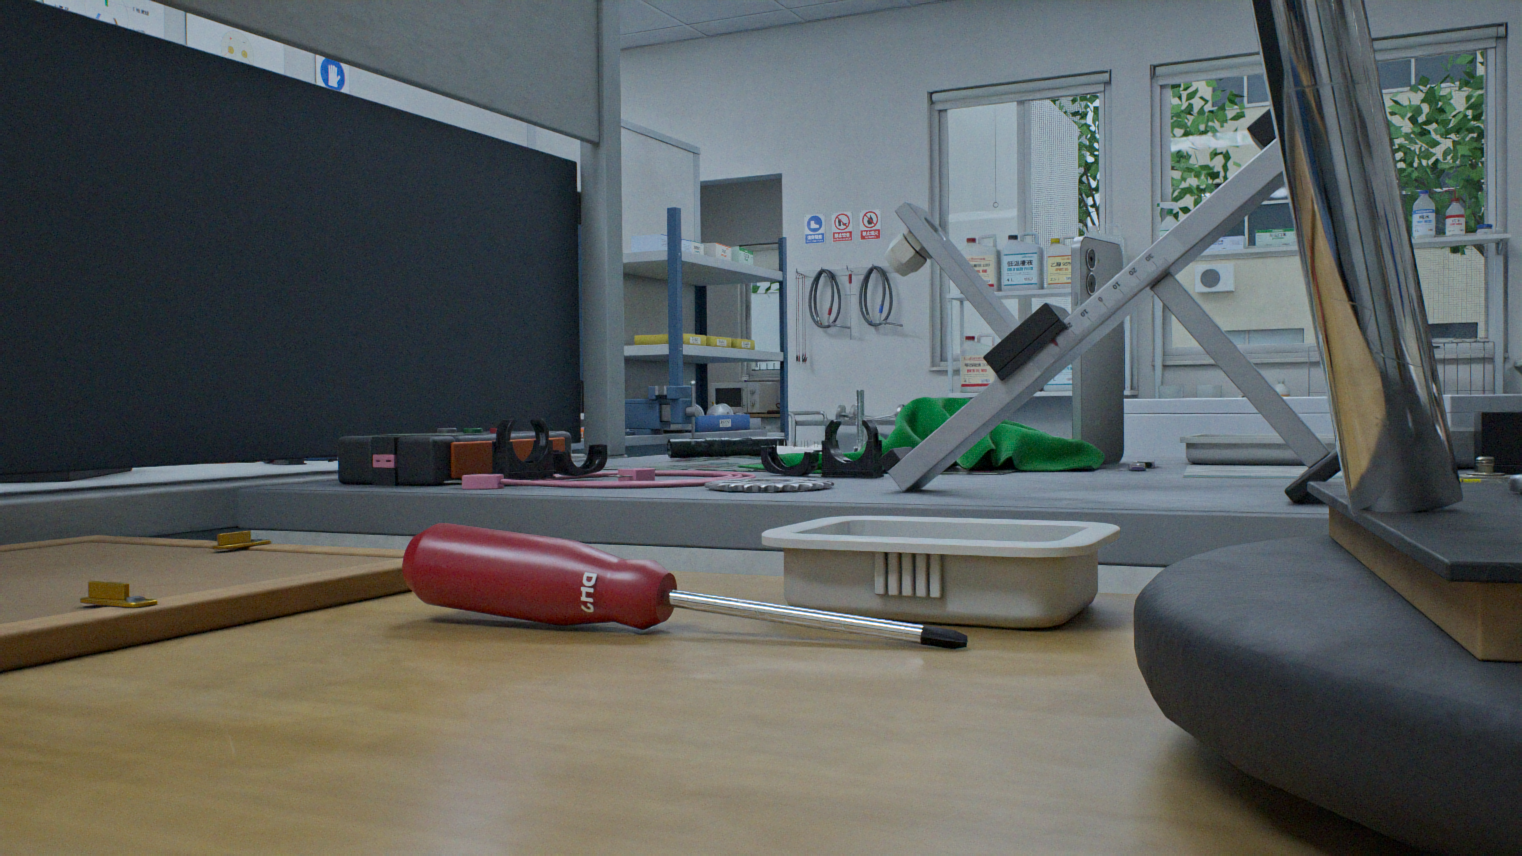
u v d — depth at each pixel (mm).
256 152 886
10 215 726
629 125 4818
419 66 1001
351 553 586
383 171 1000
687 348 4407
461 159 1085
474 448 802
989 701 328
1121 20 6246
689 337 4475
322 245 941
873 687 346
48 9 747
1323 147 264
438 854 220
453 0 1038
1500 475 698
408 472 781
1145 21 6198
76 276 763
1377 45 5767
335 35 920
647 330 4943
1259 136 594
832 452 824
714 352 4587
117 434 787
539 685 353
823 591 457
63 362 755
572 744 291
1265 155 593
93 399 773
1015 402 656
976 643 408
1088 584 461
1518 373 5561
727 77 7163
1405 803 183
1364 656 195
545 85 1153
